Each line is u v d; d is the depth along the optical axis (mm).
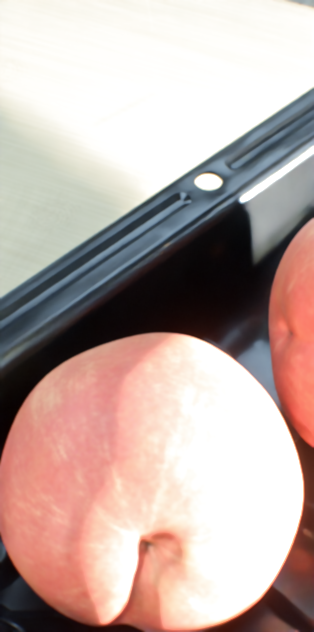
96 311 368
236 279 414
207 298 406
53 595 309
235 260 409
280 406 399
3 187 470
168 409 297
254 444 303
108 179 474
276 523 306
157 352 312
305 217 427
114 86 512
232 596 306
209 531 296
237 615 314
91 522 294
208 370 311
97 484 293
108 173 476
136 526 295
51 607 350
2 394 354
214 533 296
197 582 301
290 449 319
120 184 472
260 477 301
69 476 296
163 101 506
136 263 376
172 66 521
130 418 295
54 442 300
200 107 503
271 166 406
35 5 550
